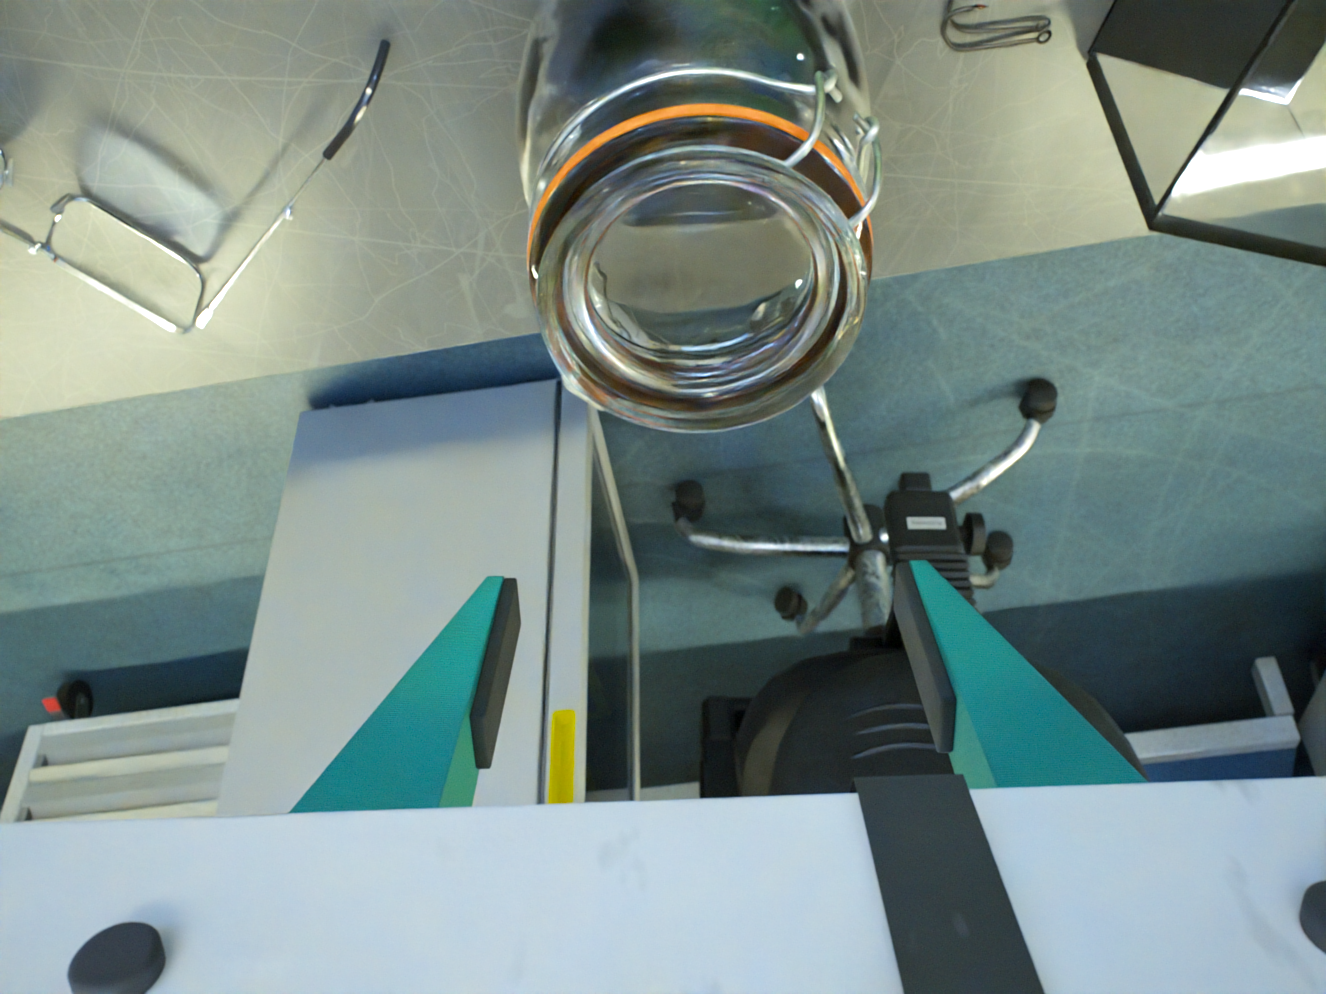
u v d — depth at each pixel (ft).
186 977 0.255
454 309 1.451
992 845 0.282
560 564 4.906
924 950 0.246
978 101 1.254
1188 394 5.816
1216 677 7.967
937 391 5.738
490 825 0.294
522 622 4.767
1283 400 5.873
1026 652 7.633
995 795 0.297
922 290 5.239
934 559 4.720
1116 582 7.054
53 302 1.421
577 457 5.226
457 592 4.894
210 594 6.827
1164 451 6.142
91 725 7.128
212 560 6.578
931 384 5.699
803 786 4.170
